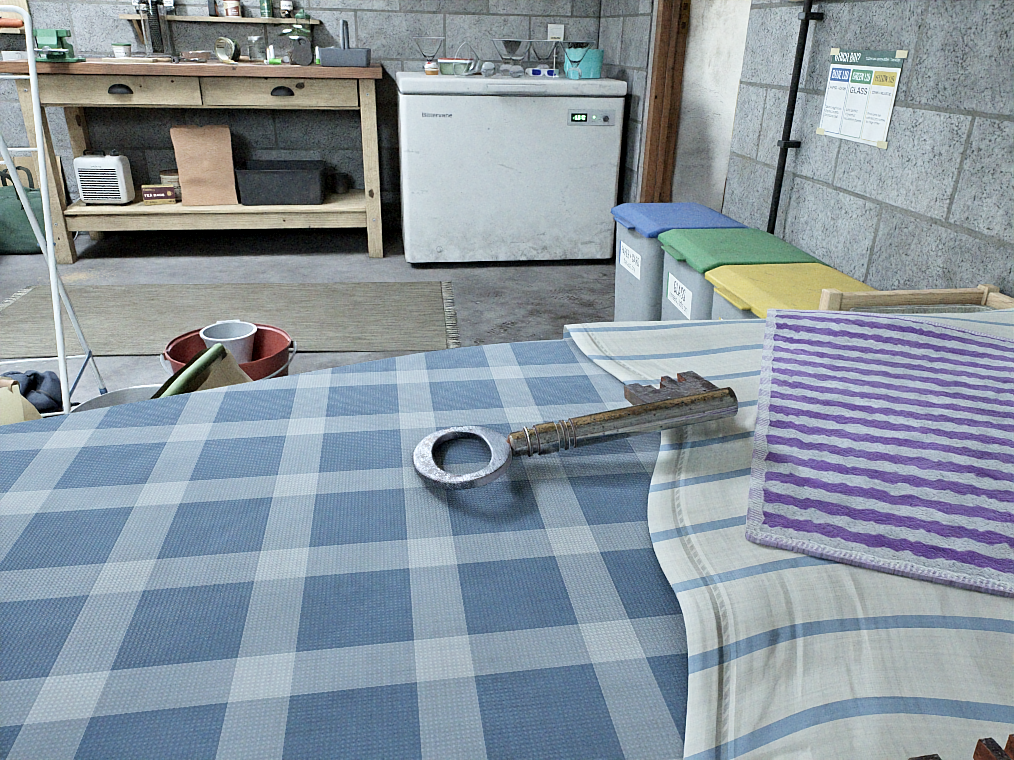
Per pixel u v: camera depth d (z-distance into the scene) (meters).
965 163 1.562
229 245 3.952
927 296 1.458
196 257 3.730
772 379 0.365
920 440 0.311
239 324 2.111
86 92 3.299
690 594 0.218
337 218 3.705
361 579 0.229
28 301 3.063
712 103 3.497
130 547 0.240
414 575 0.231
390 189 4.232
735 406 0.296
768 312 0.447
